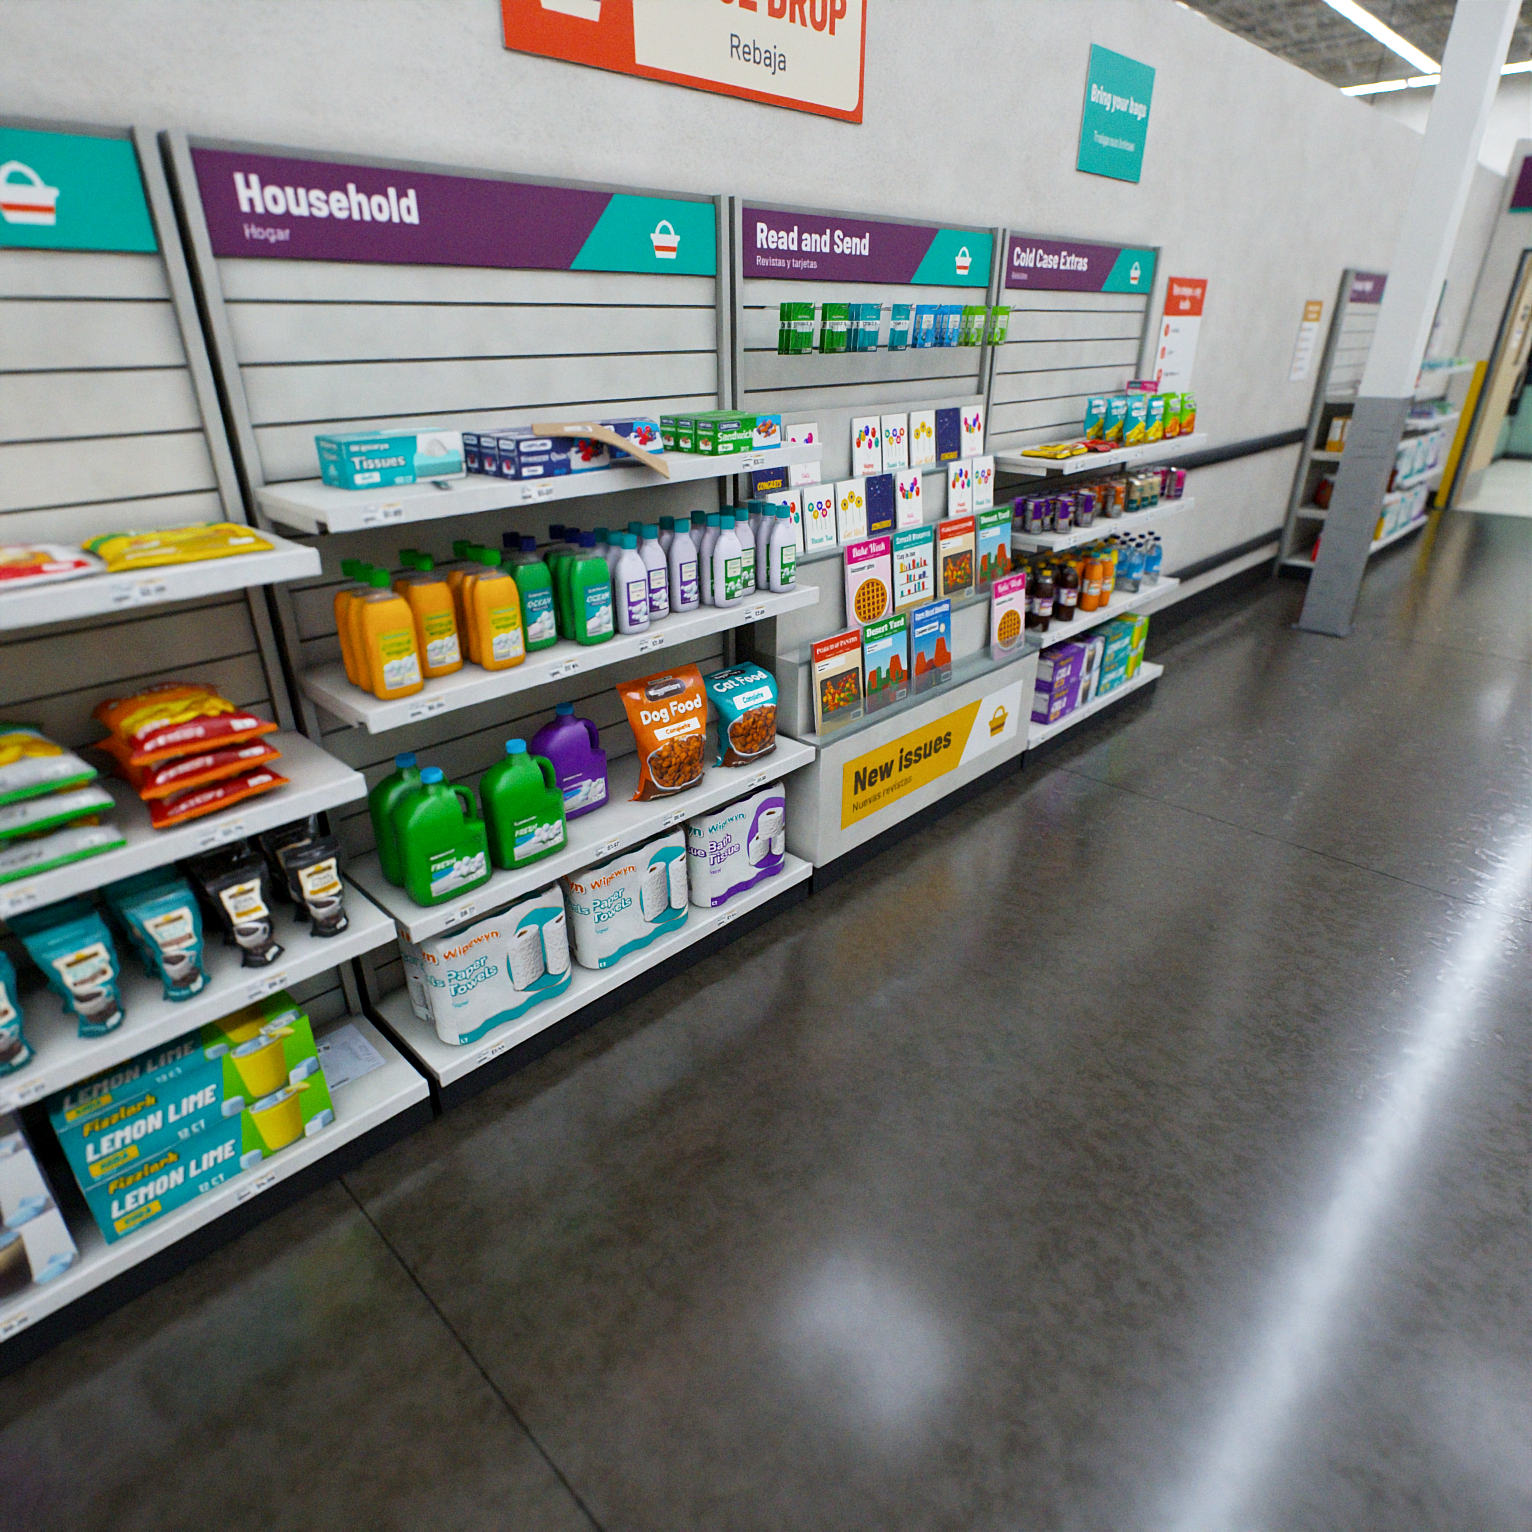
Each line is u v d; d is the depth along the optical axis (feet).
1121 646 13.070
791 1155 6.379
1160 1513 4.456
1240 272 14.852
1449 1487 4.552
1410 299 14.690
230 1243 5.781
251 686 5.903
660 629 6.819
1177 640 16.646
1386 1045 7.328
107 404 4.954
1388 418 15.355
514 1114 6.717
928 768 10.042
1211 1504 4.489
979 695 10.364
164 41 4.779
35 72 4.479
